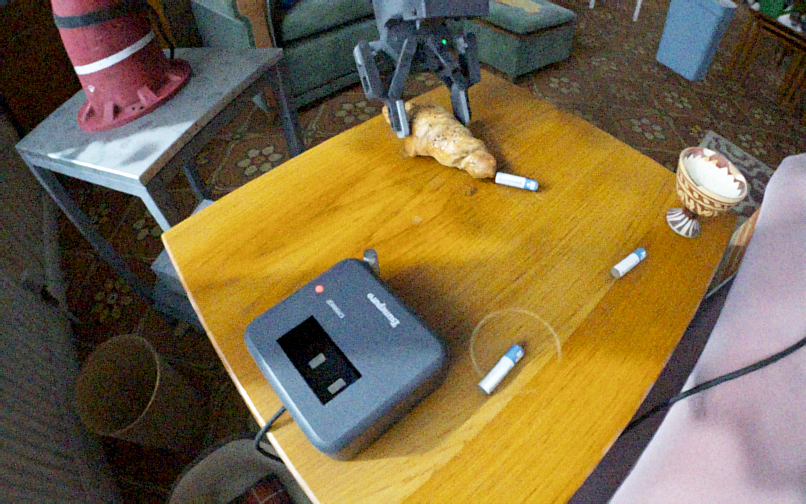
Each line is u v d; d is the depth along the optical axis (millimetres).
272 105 1438
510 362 263
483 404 255
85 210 1278
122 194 1326
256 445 244
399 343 239
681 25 1758
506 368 261
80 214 620
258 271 331
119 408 692
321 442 200
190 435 734
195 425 746
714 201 285
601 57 1995
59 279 1027
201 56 593
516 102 500
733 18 3030
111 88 445
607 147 437
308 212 375
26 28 960
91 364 635
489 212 370
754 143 1499
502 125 464
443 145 387
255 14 1162
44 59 1086
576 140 445
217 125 494
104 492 610
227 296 314
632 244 341
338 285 268
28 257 895
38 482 405
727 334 290
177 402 675
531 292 312
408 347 238
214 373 882
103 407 641
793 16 2040
